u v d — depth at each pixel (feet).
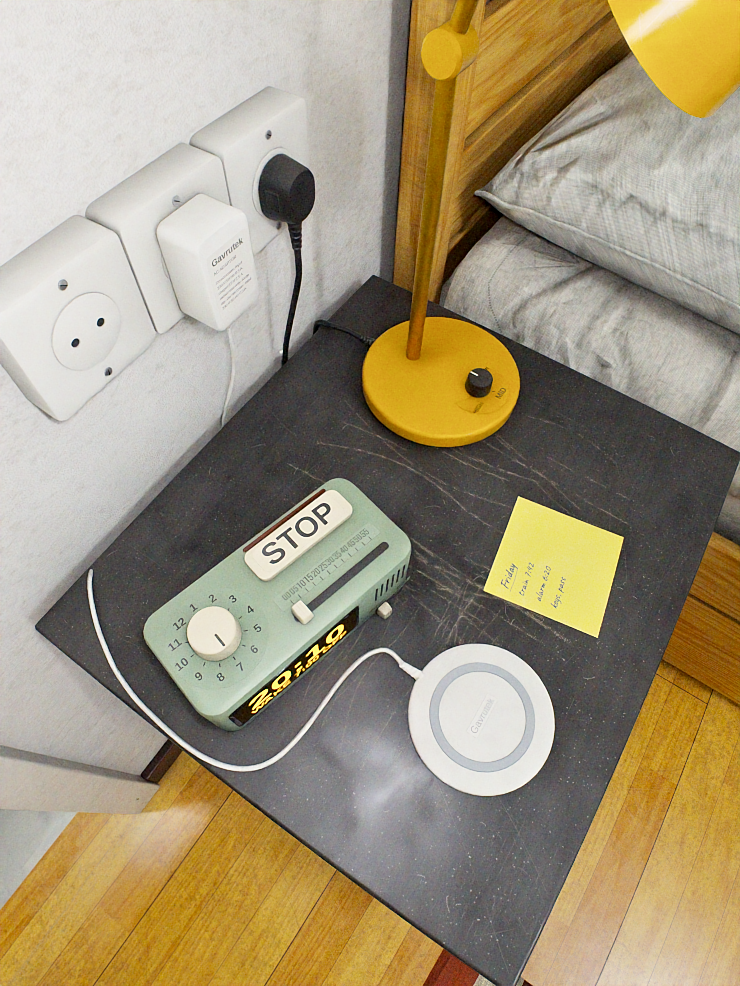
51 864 2.664
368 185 1.808
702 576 2.412
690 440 1.689
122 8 0.879
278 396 1.732
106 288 1.040
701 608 2.579
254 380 1.830
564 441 1.676
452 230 2.162
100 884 2.633
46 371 1.019
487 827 1.196
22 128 0.852
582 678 1.350
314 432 1.672
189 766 2.901
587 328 1.987
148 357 1.366
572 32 2.159
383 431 1.678
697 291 1.796
